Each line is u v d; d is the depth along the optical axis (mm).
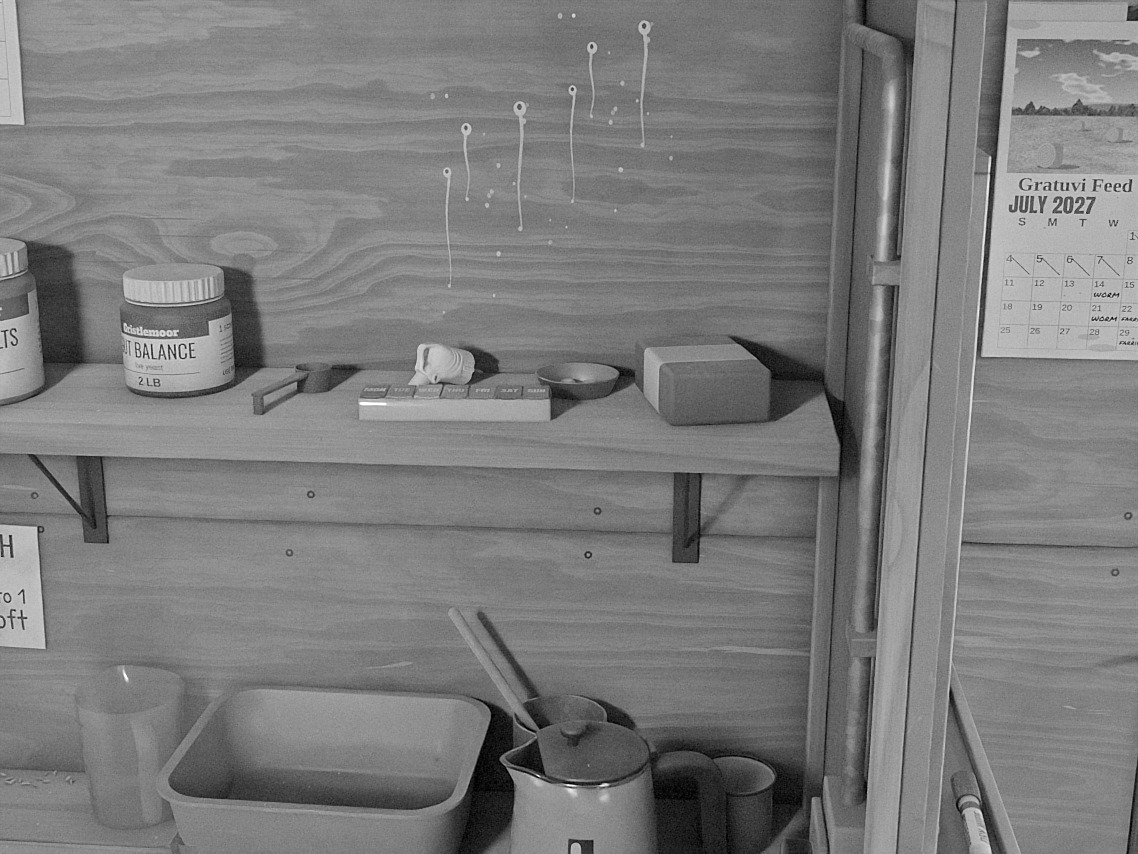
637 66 1590
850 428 1564
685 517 1643
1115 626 1716
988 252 1613
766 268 1637
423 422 1505
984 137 1582
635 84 1595
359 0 1594
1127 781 1766
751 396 1487
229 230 1673
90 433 1498
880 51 1170
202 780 1693
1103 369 1637
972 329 1074
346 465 1736
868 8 1498
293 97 1627
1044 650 1730
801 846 1329
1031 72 1552
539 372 1616
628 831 1437
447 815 1569
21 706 1856
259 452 1489
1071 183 1578
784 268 1635
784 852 1324
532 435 1465
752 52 1577
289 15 1604
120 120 1649
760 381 1484
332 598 1783
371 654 1799
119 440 1498
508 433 1471
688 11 1571
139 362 1574
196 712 1839
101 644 1824
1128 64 1542
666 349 1559
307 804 1553
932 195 1012
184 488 1760
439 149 1630
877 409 1209
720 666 1767
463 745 1776
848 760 1296
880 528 1298
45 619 1821
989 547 1703
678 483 1705
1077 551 1695
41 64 1639
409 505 1744
